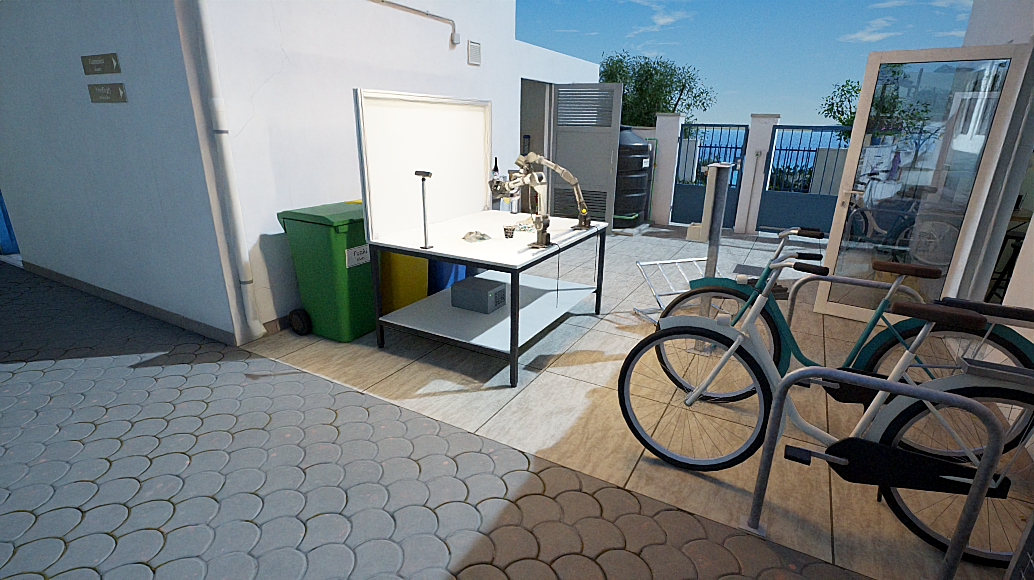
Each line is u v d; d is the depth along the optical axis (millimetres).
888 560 1833
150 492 2096
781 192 6995
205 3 2828
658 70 15492
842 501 2121
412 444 2450
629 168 7115
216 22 2984
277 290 3654
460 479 2213
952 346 3667
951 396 1527
